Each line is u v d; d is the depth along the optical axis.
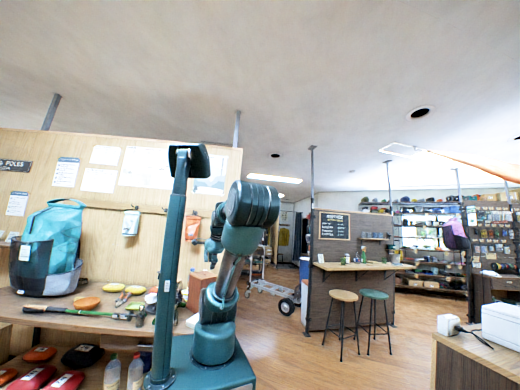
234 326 0.573
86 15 0.797
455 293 2.769
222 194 1.442
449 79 1.016
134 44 0.978
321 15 0.784
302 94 1.356
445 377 0.525
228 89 1.360
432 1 0.647
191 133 2.097
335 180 3.560
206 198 1.419
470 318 1.949
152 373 0.403
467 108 1.228
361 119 1.580
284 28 0.867
